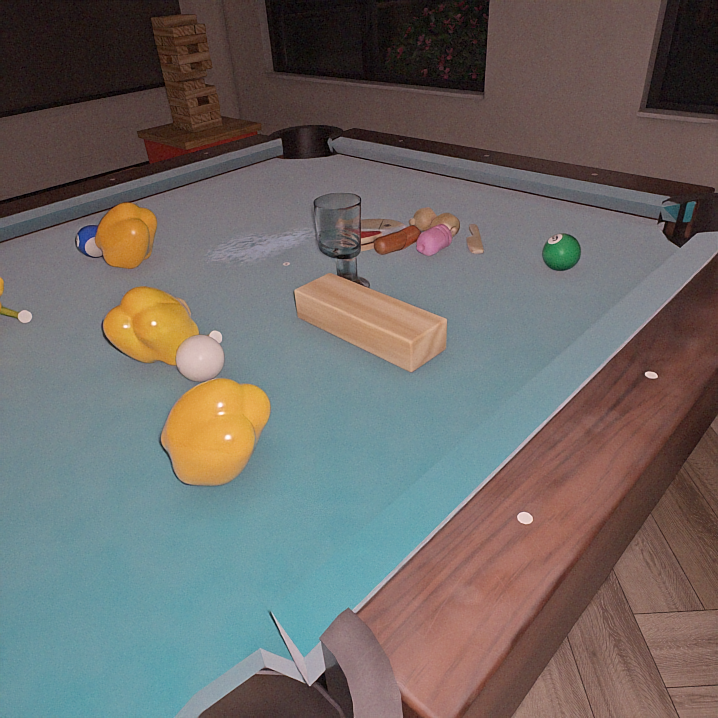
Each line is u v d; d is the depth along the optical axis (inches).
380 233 39.45
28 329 32.96
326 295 30.55
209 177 55.88
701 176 98.72
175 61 127.69
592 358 24.98
